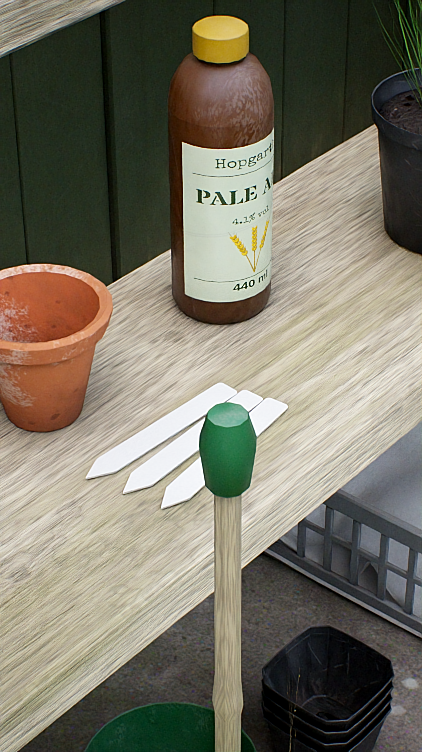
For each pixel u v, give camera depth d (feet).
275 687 4.440
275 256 3.742
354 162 4.091
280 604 5.079
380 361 3.411
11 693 2.674
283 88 5.742
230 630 1.771
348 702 4.542
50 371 3.095
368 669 4.462
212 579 3.007
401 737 4.643
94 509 3.040
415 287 3.635
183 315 3.551
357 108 6.161
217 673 1.816
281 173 5.940
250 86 3.224
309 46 5.759
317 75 5.868
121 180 5.191
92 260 5.277
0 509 3.041
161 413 3.273
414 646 4.929
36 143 4.856
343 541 4.977
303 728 4.324
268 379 3.362
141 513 3.031
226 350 3.445
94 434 3.220
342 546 5.207
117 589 2.869
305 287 3.638
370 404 3.293
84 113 4.971
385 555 4.880
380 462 5.389
